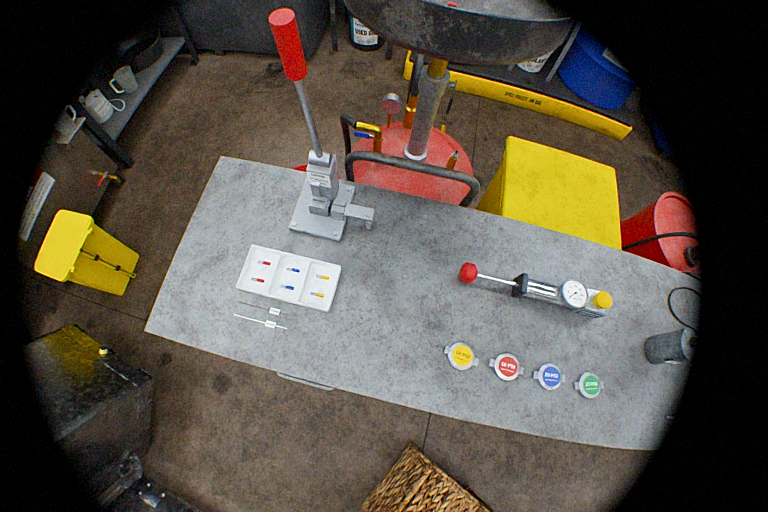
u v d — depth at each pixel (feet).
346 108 6.180
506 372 1.874
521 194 3.008
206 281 2.082
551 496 4.120
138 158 5.857
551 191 3.026
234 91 6.358
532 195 3.007
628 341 1.963
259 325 1.996
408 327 1.996
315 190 1.929
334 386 1.888
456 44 1.181
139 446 3.970
